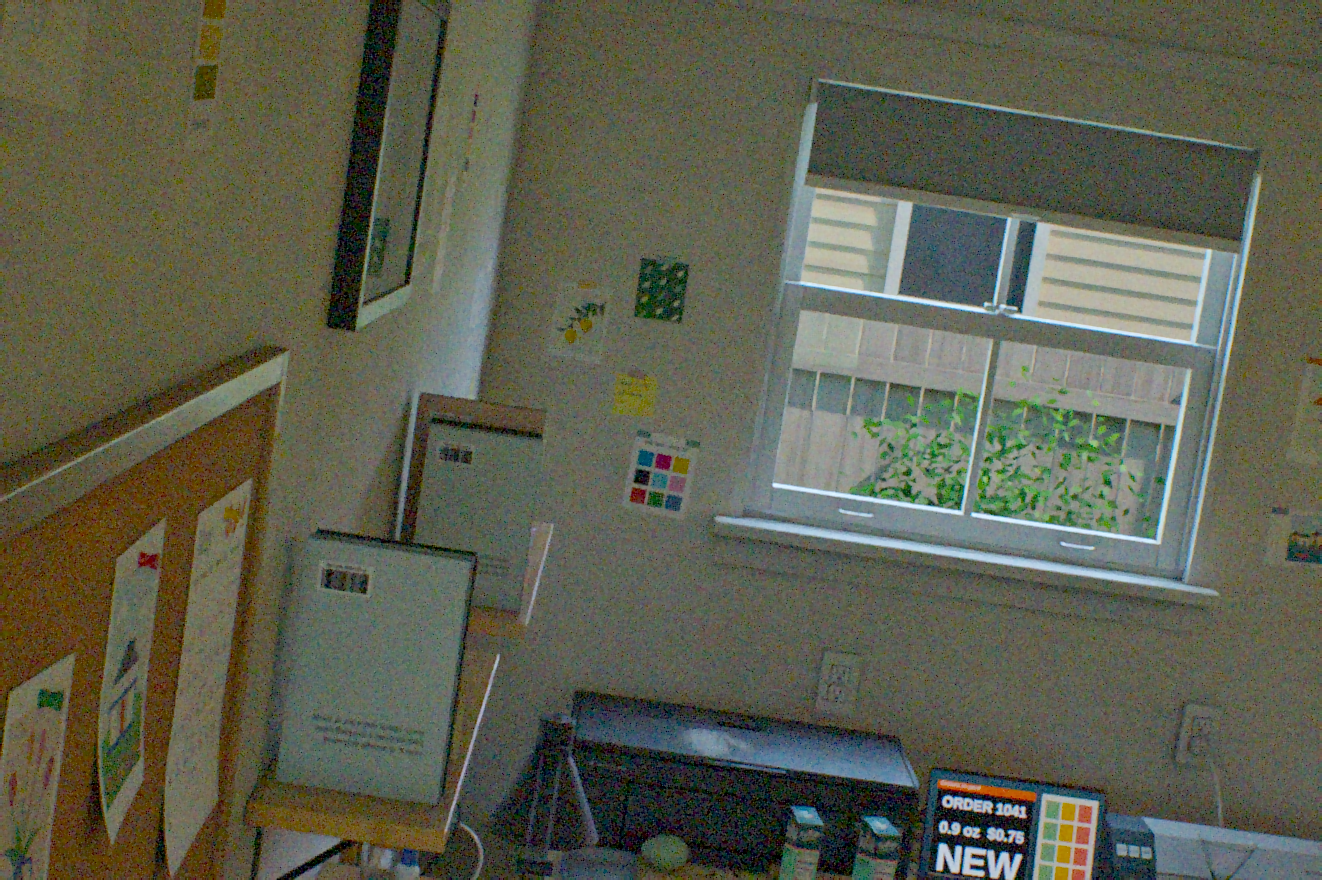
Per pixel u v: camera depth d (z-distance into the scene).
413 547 1.718
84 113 0.885
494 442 2.466
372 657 1.704
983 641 3.999
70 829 1.003
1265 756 4.036
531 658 3.992
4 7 0.753
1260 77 3.857
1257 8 3.852
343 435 1.937
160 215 1.058
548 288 3.902
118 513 1.010
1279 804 4.049
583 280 3.900
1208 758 3.916
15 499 0.803
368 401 2.097
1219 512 3.973
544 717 2.700
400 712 1.710
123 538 1.029
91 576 0.973
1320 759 4.038
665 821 3.536
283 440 1.579
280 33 1.312
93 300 0.949
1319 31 3.859
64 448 0.903
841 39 3.850
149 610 1.114
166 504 1.121
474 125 2.846
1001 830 3.565
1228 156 3.875
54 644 0.921
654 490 3.953
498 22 2.992
